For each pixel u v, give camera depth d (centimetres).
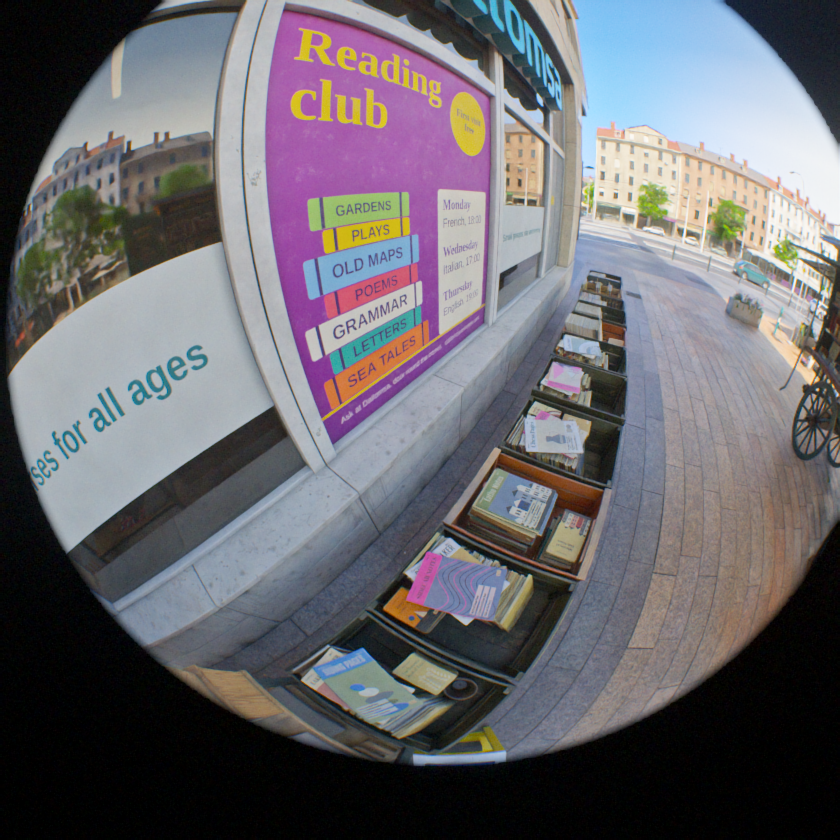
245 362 75.1
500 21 88.3
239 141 47.2
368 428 134.7
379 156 96.4
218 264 59.6
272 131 57.0
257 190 58.8
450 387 166.4
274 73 45.3
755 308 372.7
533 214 286.8
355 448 122.6
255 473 100.4
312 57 51.3
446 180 138.8
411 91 93.8
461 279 183.9
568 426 122.7
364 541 117.7
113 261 150.0
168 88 95.6
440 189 137.0
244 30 23.9
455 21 96.6
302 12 34.3
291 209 74.7
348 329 112.5
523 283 349.9
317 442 104.7
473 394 189.0
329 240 91.9
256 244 64.8
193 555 49.4
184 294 52.3
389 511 132.4
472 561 68.3
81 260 96.9
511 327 238.2
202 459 98.7
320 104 65.1
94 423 25.5
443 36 188.0
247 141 49.2
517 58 135.5
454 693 28.6
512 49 117.0
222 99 35.5
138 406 41.5
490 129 160.5
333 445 119.7
